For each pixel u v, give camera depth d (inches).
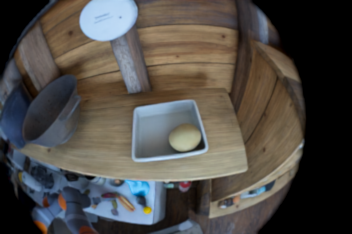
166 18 13.98
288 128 5.75
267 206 38.47
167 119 13.62
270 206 36.63
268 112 9.39
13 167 47.48
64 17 12.10
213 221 49.03
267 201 41.21
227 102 13.55
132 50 13.52
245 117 15.31
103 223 57.33
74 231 12.45
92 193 36.89
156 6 12.56
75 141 14.11
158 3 12.15
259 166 10.64
